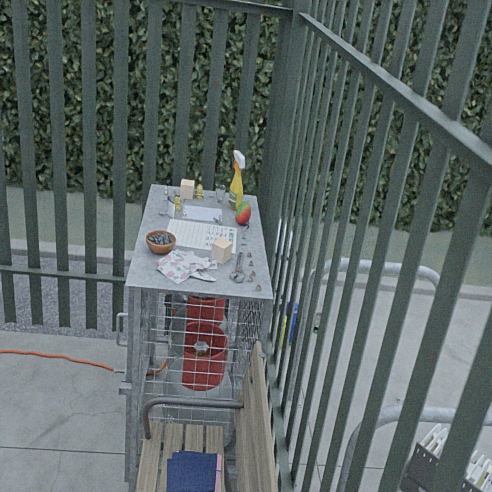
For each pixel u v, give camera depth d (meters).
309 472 1.692
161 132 4.533
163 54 4.096
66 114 4.318
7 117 4.399
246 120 2.559
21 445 2.329
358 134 1.419
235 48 4.047
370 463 2.527
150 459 1.795
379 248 1.203
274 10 2.352
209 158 2.631
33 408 2.513
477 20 0.850
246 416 1.727
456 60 0.892
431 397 2.993
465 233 0.836
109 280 2.850
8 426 2.405
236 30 4.004
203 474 1.759
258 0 2.346
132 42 4.224
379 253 1.205
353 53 1.396
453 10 4.281
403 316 1.059
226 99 4.212
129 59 4.026
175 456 1.814
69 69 4.010
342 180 4.740
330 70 1.804
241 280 1.876
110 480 2.245
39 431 2.406
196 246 2.049
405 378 3.102
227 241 1.988
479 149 0.739
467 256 0.827
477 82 4.494
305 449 2.542
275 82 2.496
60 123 2.511
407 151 1.098
